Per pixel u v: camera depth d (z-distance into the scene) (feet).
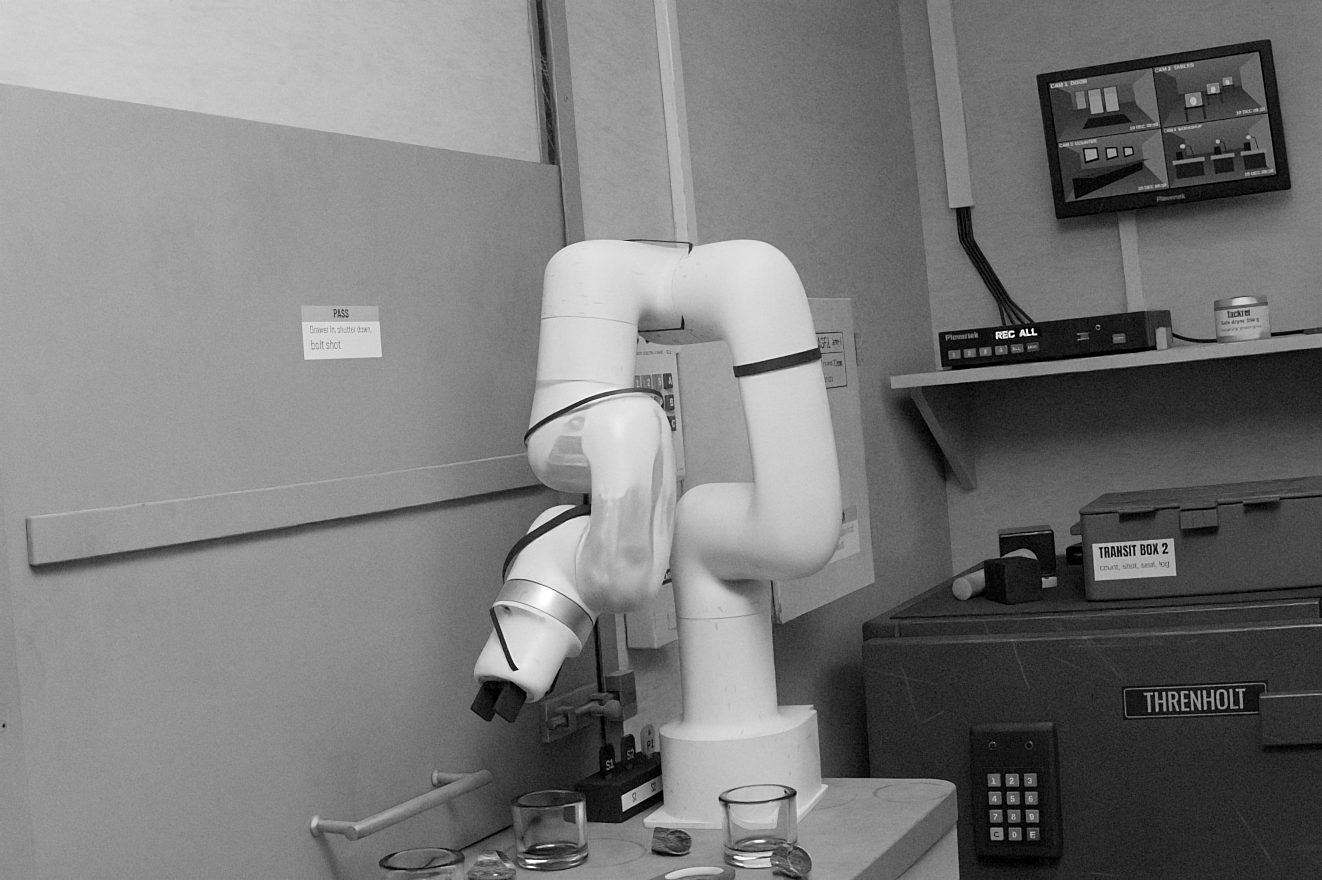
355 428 4.305
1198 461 8.101
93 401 3.522
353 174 4.448
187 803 3.573
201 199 3.913
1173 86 8.002
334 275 4.318
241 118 4.084
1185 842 5.983
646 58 6.222
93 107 3.642
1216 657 6.000
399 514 4.417
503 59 5.322
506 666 4.206
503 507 4.861
